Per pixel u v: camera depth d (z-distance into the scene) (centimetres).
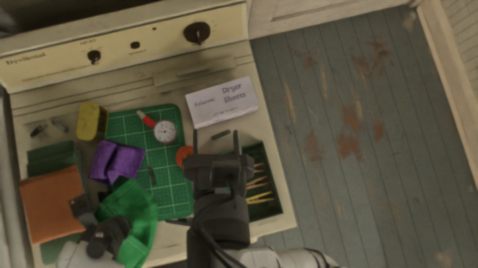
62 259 86.4
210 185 72.6
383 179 214.4
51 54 123.1
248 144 129.2
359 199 212.3
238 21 129.0
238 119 130.9
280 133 220.4
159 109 131.5
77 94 133.4
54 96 133.1
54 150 123.6
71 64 128.6
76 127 122.5
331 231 208.9
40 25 154.7
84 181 123.0
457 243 206.5
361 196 212.6
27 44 118.8
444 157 216.4
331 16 224.7
